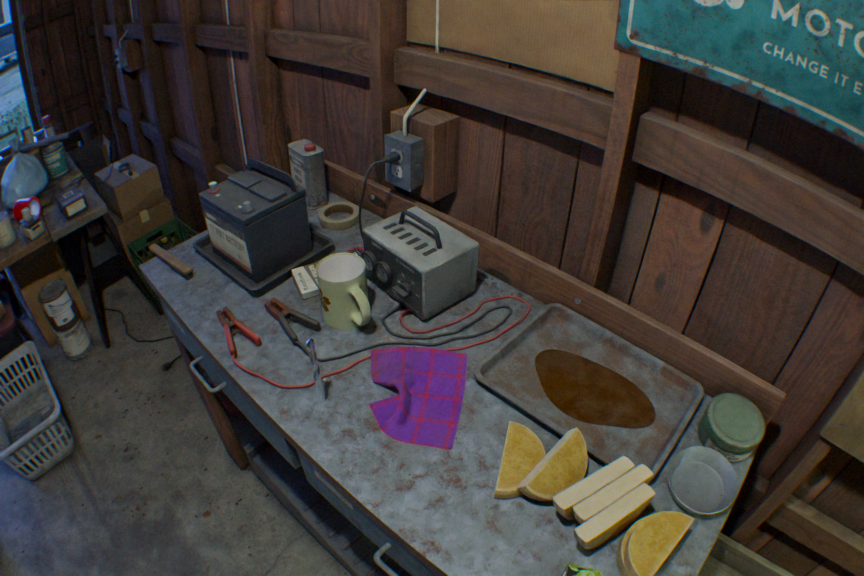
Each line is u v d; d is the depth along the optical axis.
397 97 1.210
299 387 0.914
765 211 0.726
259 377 0.932
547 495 0.719
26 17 2.571
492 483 0.776
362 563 1.418
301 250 1.209
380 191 1.312
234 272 1.172
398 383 0.887
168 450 1.778
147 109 2.701
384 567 0.750
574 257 1.133
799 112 0.569
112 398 1.947
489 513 0.734
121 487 1.618
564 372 0.951
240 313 1.068
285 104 1.626
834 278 0.711
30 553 1.304
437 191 1.224
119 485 1.623
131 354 2.159
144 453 1.752
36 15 2.636
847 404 0.682
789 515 0.924
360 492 0.759
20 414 1.796
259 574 1.435
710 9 0.587
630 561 0.608
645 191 0.929
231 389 1.026
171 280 1.153
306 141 1.378
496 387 0.893
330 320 1.030
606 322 1.009
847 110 0.509
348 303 0.995
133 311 2.393
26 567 1.254
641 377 0.941
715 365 0.862
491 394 0.917
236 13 1.567
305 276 1.112
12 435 1.637
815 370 0.807
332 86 1.414
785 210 0.697
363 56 1.201
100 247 2.078
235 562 1.458
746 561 0.995
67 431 1.738
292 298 1.109
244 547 1.505
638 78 0.741
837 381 0.775
